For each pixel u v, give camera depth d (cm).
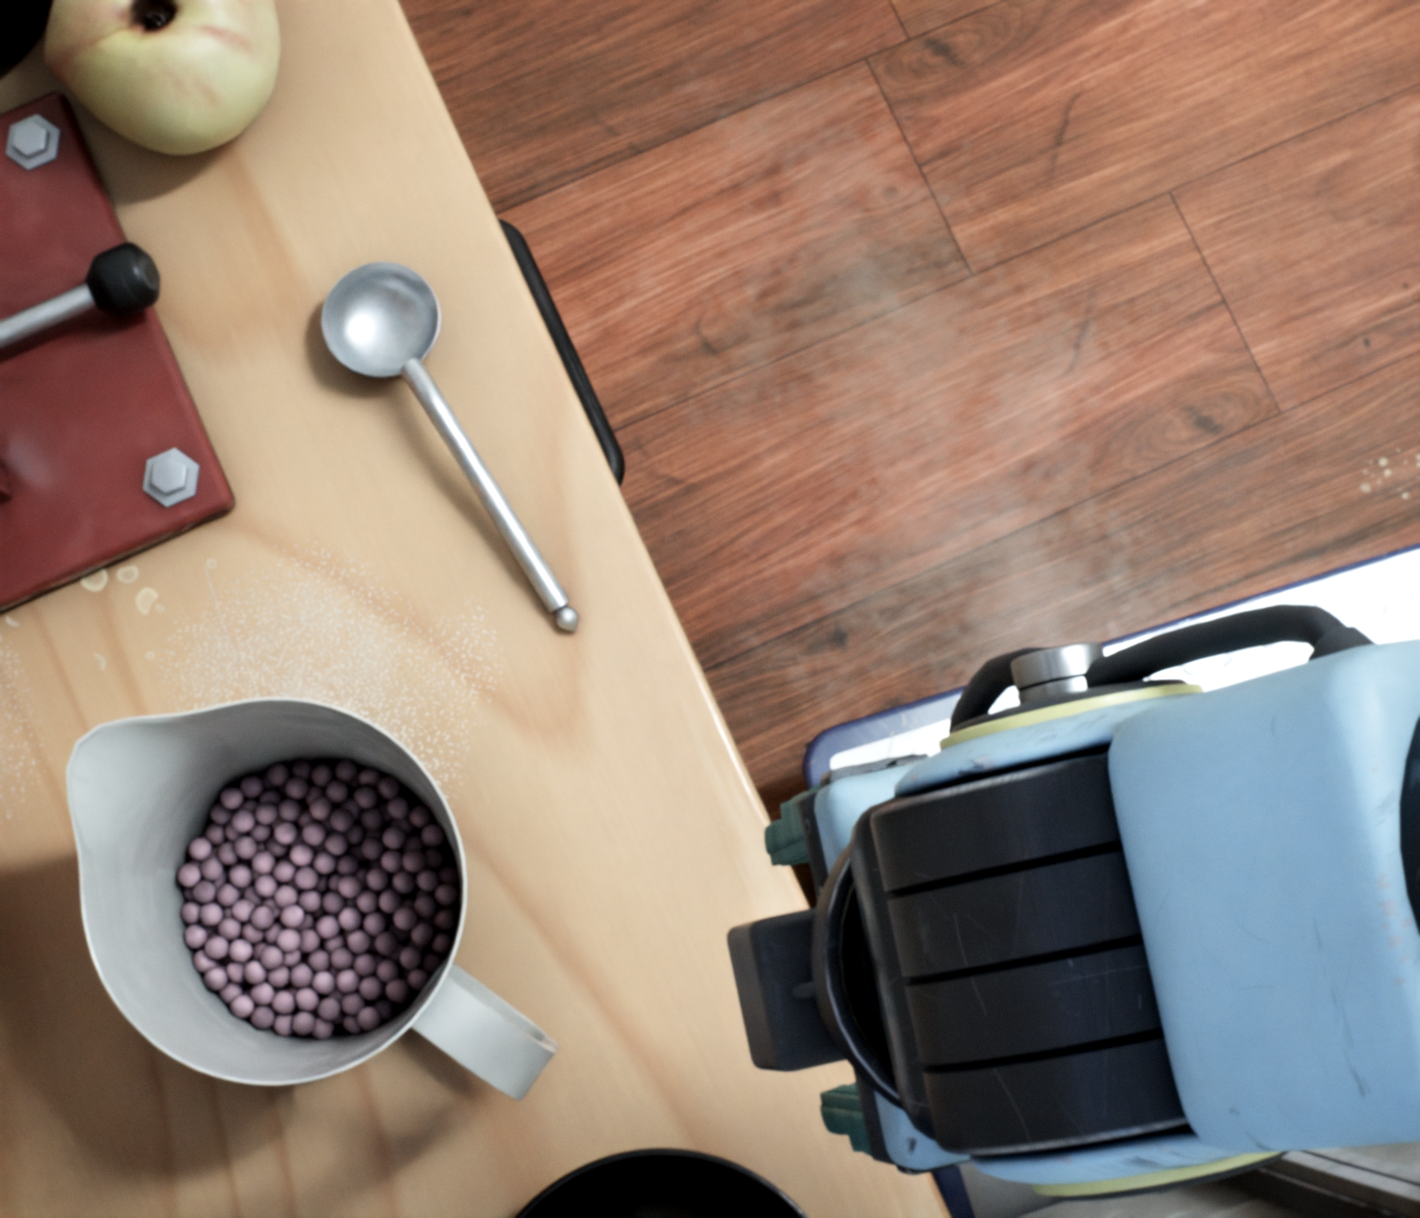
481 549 84.6
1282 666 158.6
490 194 180.2
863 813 44.8
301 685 83.8
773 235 180.0
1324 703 30.7
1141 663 37.9
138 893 76.1
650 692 83.9
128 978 72.8
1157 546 176.5
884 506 176.7
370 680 83.8
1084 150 181.3
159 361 84.1
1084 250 180.1
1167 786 33.0
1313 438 177.9
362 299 85.6
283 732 76.7
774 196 180.5
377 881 79.9
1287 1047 31.5
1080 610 175.7
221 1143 81.2
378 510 84.8
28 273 84.6
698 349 178.5
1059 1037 35.4
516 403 85.5
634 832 83.1
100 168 86.7
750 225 180.1
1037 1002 35.6
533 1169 81.2
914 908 37.5
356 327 85.6
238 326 85.8
